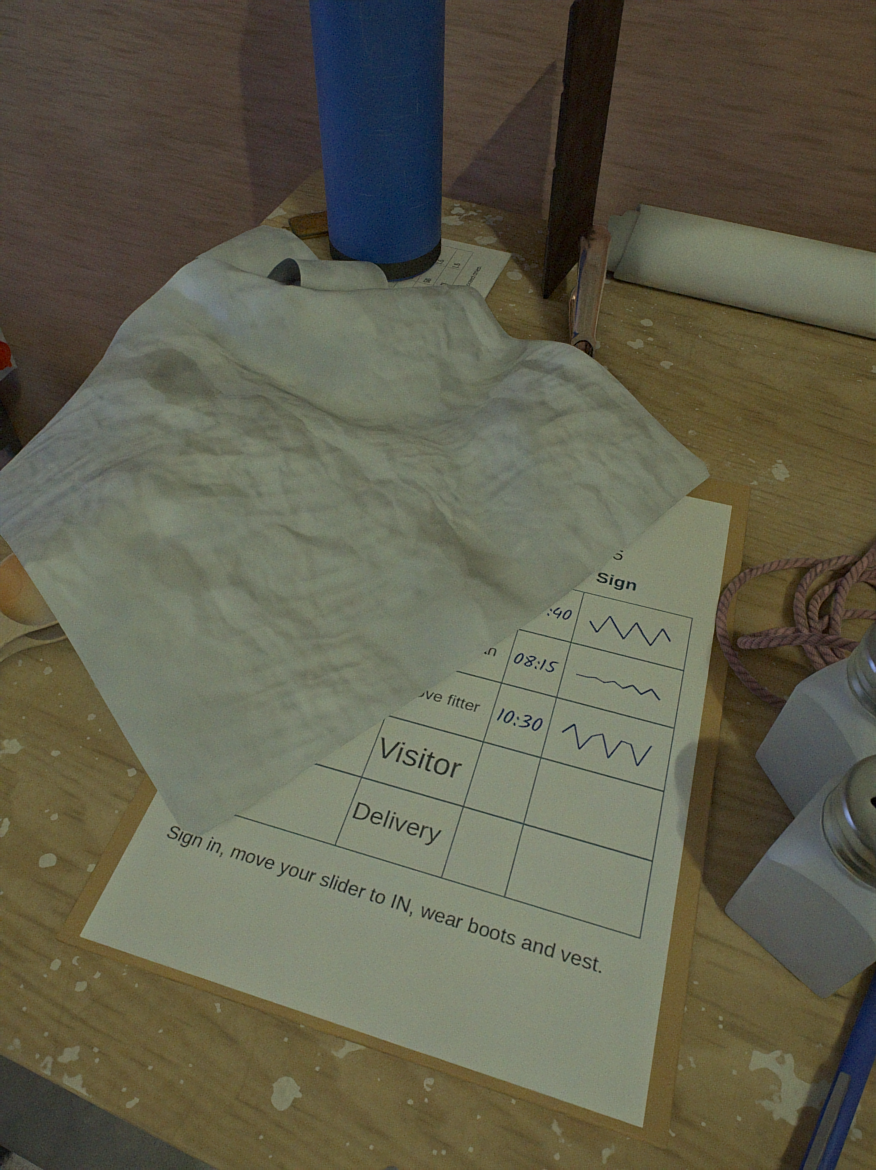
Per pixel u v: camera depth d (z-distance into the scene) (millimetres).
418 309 533
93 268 944
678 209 657
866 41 539
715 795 380
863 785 279
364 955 334
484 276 612
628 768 382
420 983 328
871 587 451
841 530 474
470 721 395
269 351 519
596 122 554
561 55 612
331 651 408
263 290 520
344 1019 320
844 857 280
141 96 767
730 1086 313
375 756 384
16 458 481
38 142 849
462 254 628
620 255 593
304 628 414
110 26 731
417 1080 313
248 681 394
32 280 996
